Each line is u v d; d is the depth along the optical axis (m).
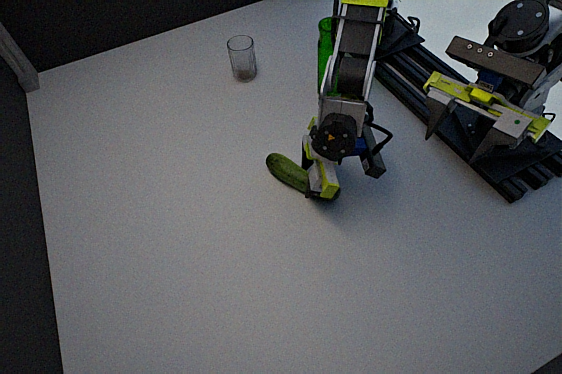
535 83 0.464
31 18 0.952
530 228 0.671
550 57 0.531
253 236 0.701
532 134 0.524
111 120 0.917
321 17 1.122
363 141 0.678
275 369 0.564
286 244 0.687
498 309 0.593
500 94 0.533
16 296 0.552
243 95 0.937
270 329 0.599
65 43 1.031
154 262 0.683
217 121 0.888
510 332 0.572
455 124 0.783
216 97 0.940
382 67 0.923
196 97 0.945
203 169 0.805
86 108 0.950
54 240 0.725
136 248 0.703
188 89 0.966
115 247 0.707
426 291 0.618
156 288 0.653
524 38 0.478
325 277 0.644
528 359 0.549
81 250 0.708
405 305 0.607
